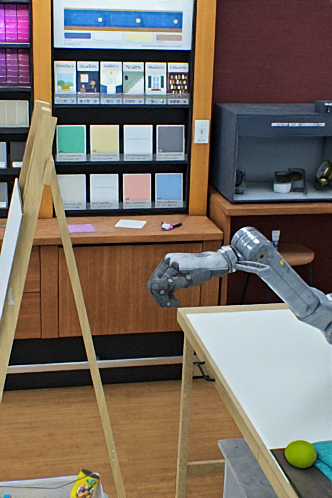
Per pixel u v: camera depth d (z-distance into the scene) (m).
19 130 3.963
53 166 2.143
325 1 4.276
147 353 4.130
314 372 2.354
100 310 3.977
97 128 4.082
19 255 2.032
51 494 3.067
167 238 3.905
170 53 4.081
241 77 4.307
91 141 4.088
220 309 2.801
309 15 4.281
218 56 4.250
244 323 2.688
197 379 4.222
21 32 3.847
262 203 4.073
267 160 4.405
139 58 4.058
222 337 2.573
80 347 4.048
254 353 2.466
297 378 2.313
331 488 1.797
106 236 3.842
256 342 2.544
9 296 2.048
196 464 2.985
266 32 4.262
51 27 3.845
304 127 3.978
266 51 4.292
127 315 4.013
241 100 4.344
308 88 4.397
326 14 4.297
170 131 4.153
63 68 3.955
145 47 3.975
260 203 4.072
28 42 3.852
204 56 4.014
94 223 4.040
